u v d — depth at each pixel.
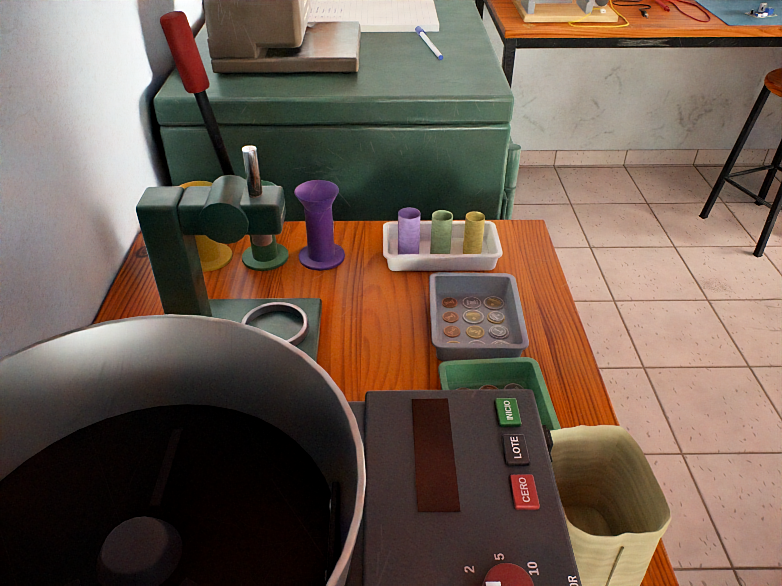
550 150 2.778
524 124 2.706
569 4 1.909
